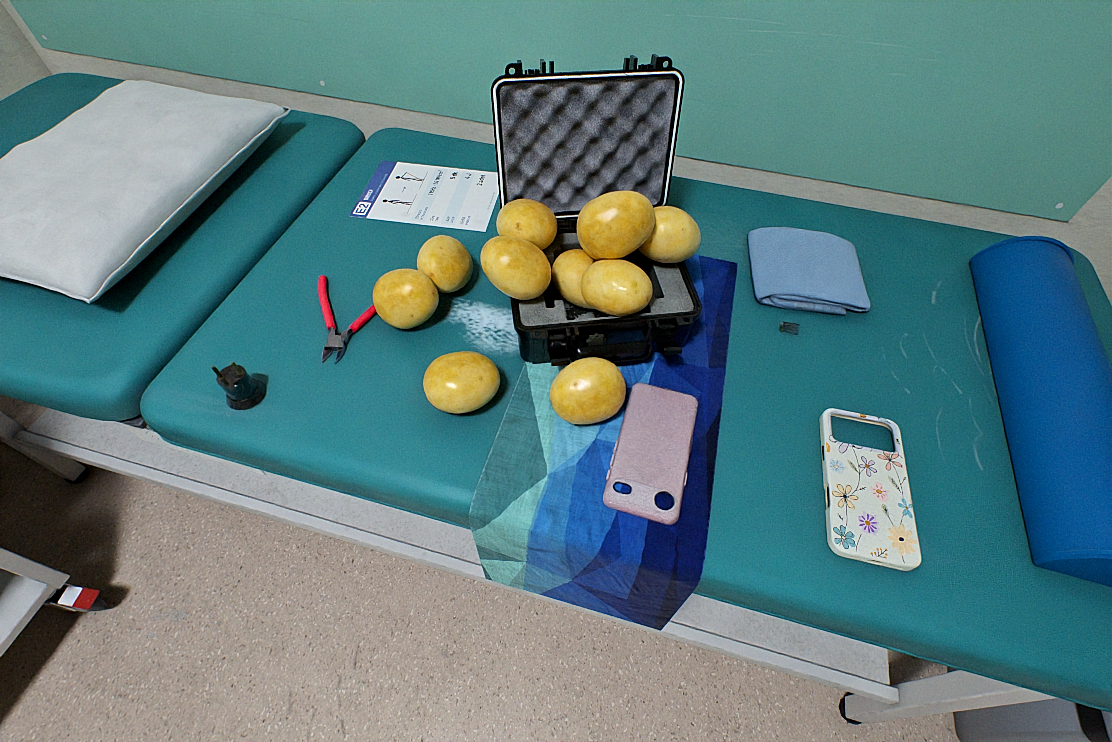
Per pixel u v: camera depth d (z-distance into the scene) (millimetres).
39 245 655
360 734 939
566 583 632
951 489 563
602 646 1029
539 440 587
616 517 537
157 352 657
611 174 667
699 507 545
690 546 522
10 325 670
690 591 537
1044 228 886
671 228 596
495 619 1054
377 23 916
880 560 506
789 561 516
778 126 871
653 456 568
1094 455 527
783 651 849
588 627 1048
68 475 1173
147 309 690
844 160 885
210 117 814
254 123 849
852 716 935
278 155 898
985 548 527
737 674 1005
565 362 582
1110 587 507
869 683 825
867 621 494
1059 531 506
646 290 580
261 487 994
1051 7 672
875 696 819
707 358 659
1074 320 628
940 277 754
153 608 1053
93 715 948
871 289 737
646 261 681
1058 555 495
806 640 859
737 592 516
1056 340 615
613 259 597
